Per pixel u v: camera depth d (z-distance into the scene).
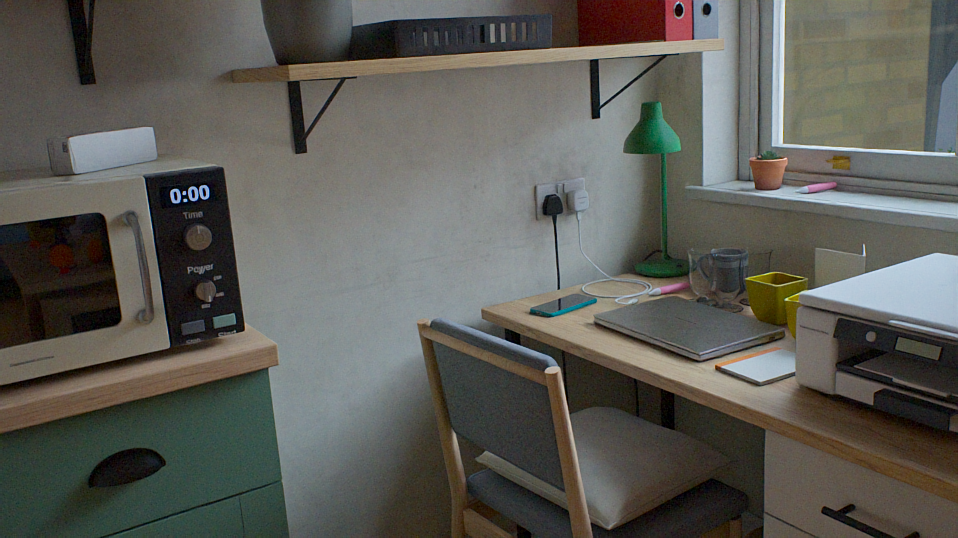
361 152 1.805
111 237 1.188
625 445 1.611
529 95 2.010
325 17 1.473
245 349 1.275
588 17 2.009
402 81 1.830
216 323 1.282
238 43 1.634
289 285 1.767
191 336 1.269
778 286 1.678
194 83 1.603
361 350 1.880
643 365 1.559
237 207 1.684
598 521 1.455
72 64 1.489
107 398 1.175
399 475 1.985
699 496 1.599
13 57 1.440
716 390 1.425
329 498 1.896
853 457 1.204
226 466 1.304
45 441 1.161
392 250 1.882
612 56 1.741
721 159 2.172
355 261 1.838
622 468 1.532
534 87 2.014
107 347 1.208
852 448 1.203
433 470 2.034
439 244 1.943
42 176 1.266
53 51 1.471
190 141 1.616
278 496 1.358
